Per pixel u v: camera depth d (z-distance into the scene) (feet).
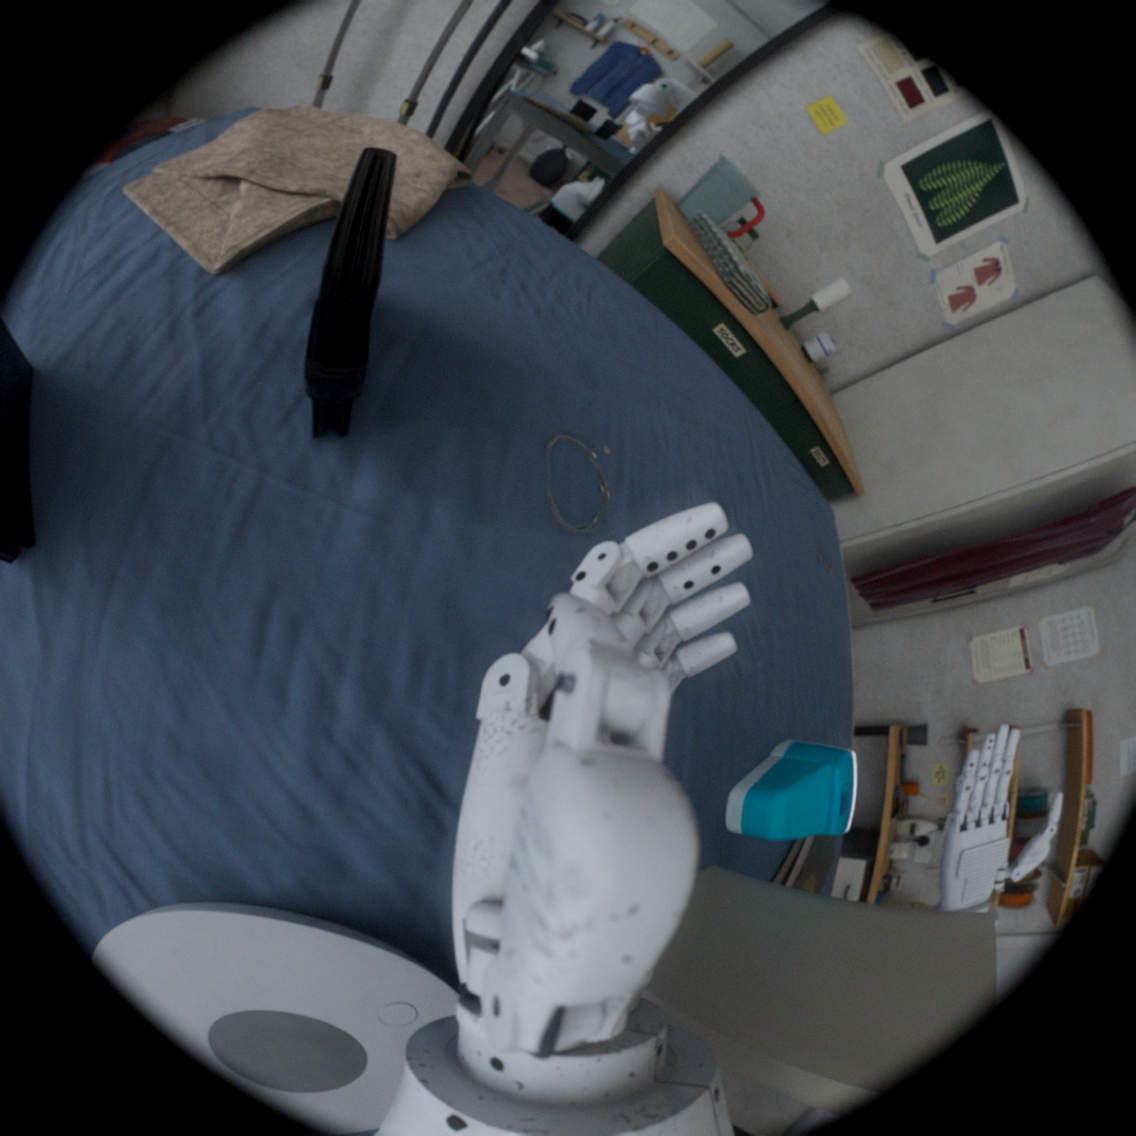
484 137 1.505
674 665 0.449
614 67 0.940
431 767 0.441
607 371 0.912
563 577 0.656
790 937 0.349
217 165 0.259
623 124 1.358
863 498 2.684
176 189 0.238
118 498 0.249
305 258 0.466
